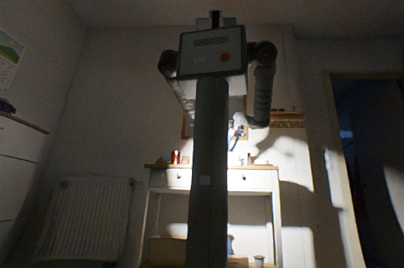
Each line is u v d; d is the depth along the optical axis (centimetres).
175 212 181.7
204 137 85.8
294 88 215.7
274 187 150.8
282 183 185.4
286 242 170.1
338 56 252.2
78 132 210.9
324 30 250.5
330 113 227.6
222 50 98.4
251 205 180.7
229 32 101.1
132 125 210.7
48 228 169.8
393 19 239.5
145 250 173.1
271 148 196.2
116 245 163.5
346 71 243.8
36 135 159.8
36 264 174.3
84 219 170.6
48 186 194.4
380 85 289.2
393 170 249.3
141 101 219.2
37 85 190.5
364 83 322.1
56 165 200.7
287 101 211.3
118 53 241.2
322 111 229.9
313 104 233.1
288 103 210.5
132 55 239.3
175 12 234.7
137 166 196.6
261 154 194.8
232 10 230.5
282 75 221.5
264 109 117.4
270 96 114.4
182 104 138.2
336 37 259.4
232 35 100.1
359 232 329.7
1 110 148.8
